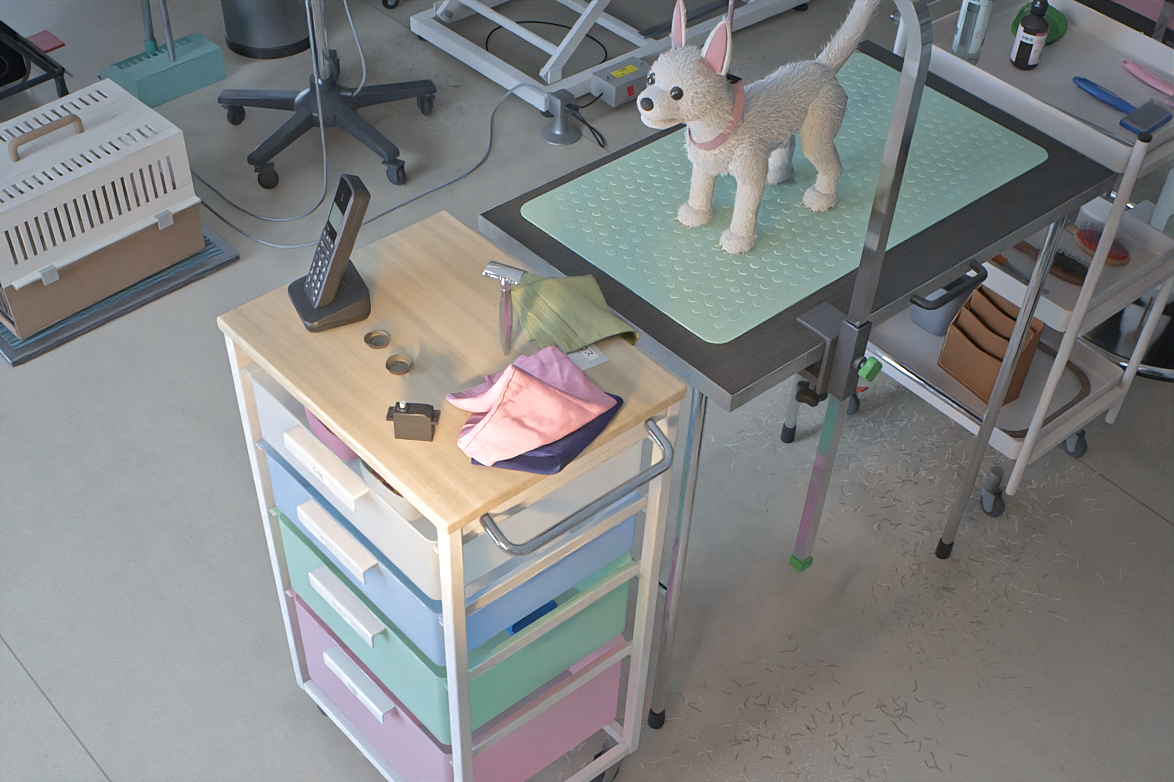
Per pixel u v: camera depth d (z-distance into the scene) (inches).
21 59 118.79
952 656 91.37
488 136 127.96
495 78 131.83
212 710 88.74
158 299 113.61
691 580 95.21
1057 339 99.34
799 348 62.69
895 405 105.86
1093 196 71.66
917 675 90.43
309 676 84.83
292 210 120.97
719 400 61.61
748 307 64.25
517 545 56.57
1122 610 93.80
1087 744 87.21
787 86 62.92
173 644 91.93
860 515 98.91
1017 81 80.12
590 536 64.58
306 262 116.41
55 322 109.82
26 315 107.47
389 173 121.92
